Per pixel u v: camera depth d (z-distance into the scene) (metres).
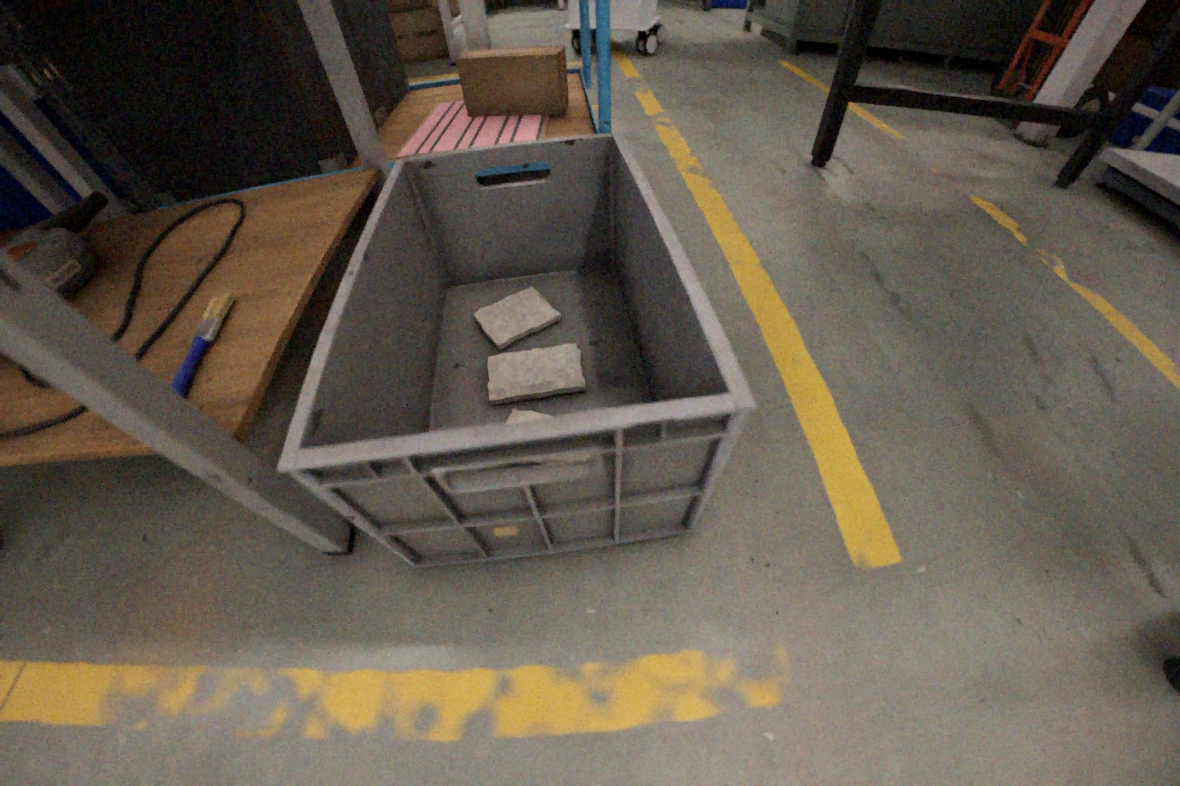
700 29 2.380
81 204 0.546
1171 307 0.722
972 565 0.435
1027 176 1.106
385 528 0.366
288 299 0.415
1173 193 0.883
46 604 0.414
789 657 0.395
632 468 0.343
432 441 0.265
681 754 0.348
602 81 0.673
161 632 0.403
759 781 0.331
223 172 0.668
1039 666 0.363
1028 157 1.210
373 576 0.452
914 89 0.886
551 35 2.275
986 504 0.479
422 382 0.546
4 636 0.388
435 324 0.633
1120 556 0.423
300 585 0.443
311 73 0.602
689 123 1.237
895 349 0.644
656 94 1.435
